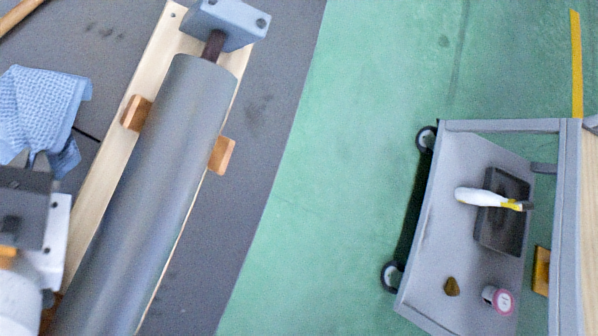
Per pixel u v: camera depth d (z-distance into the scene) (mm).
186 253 382
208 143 316
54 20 479
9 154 397
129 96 428
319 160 1220
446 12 1420
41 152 358
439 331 730
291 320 1032
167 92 342
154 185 298
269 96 444
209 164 345
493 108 1266
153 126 330
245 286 1078
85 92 441
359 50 1363
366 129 1255
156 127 327
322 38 1381
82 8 485
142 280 272
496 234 937
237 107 440
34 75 424
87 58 461
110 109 439
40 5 486
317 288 1066
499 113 1257
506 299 824
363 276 1072
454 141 1059
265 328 1027
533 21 1402
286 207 1166
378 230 1126
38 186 216
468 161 1033
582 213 596
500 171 992
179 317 357
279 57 462
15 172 229
